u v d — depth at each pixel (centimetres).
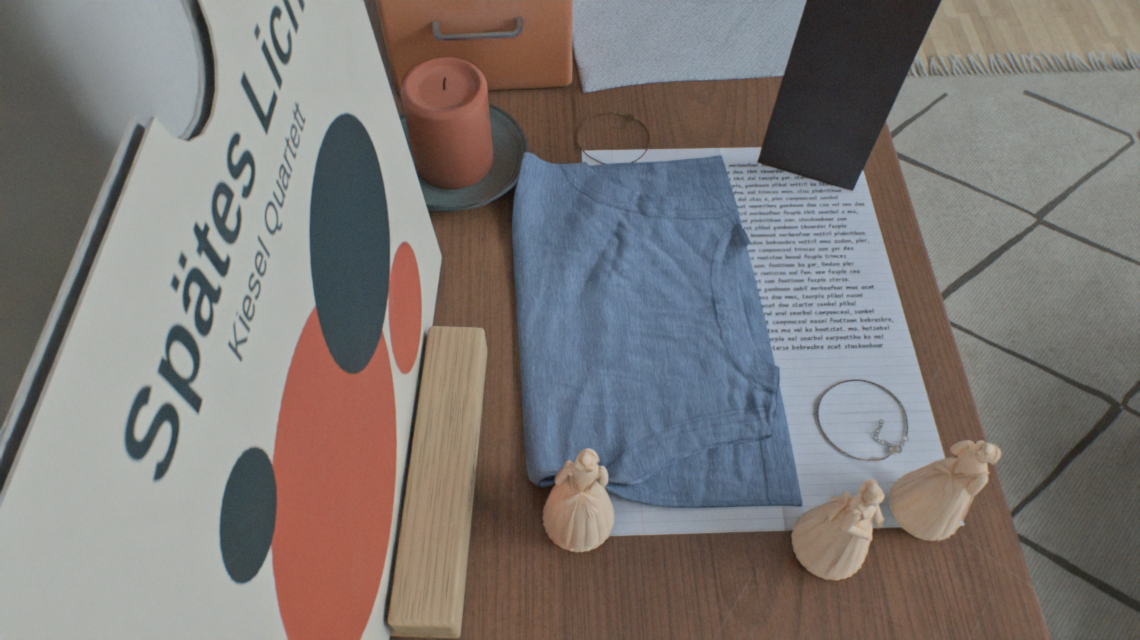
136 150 23.3
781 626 47.5
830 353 56.6
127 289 21.9
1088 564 111.5
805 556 47.6
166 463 23.7
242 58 28.4
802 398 54.9
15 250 38.5
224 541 27.1
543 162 63.6
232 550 27.7
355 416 40.3
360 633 41.1
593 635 47.1
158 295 23.3
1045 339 129.1
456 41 64.2
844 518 43.3
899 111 153.6
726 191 63.5
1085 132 151.5
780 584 48.7
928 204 142.5
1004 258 136.9
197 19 26.6
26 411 19.0
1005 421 121.9
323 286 36.0
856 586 48.7
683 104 68.4
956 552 49.8
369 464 42.5
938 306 58.7
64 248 42.4
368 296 42.4
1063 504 115.6
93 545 20.5
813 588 48.6
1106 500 116.0
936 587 48.8
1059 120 152.9
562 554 49.5
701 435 52.9
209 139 26.2
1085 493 116.5
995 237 139.1
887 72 54.9
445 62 59.1
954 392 55.3
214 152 26.5
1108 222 141.0
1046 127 152.0
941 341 57.3
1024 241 138.7
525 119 67.4
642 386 54.7
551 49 65.6
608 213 62.0
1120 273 135.7
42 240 40.6
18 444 18.8
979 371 126.1
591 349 56.0
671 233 61.1
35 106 40.3
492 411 54.1
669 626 47.4
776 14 74.1
